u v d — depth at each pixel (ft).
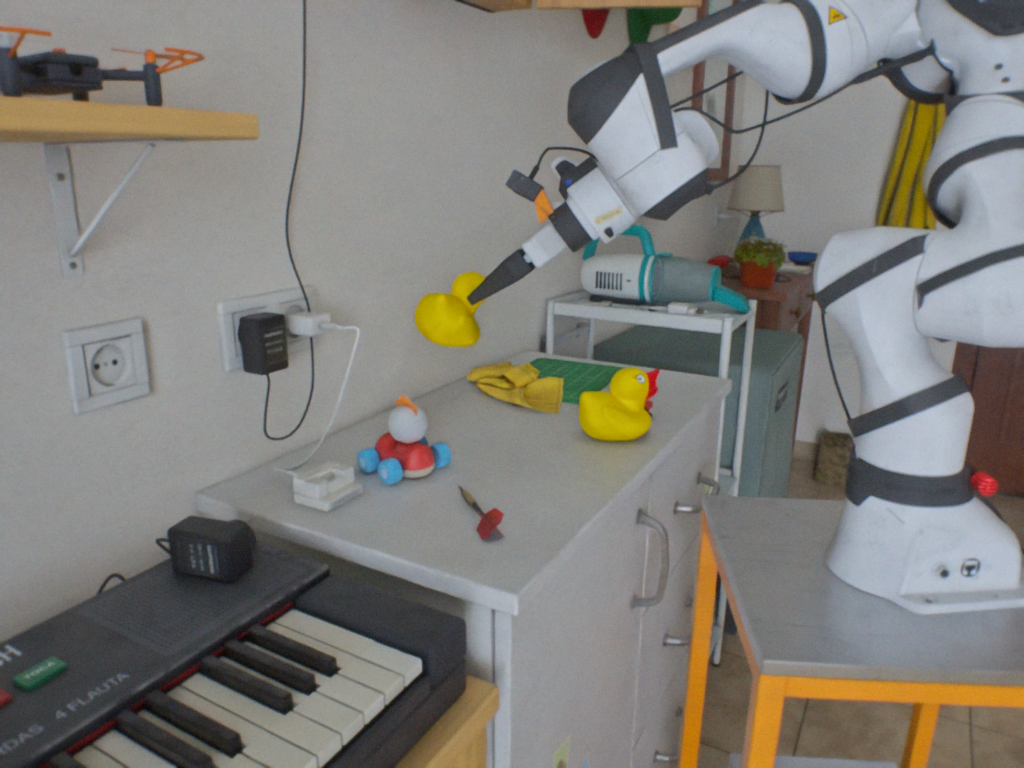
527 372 3.986
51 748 1.519
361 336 3.504
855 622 2.474
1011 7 2.421
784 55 2.635
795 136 9.221
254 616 1.993
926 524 2.530
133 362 2.442
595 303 5.207
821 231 9.338
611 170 2.683
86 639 1.860
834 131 8.995
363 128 3.310
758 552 2.932
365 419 3.617
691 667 3.618
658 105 2.553
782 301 6.554
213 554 2.108
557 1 3.898
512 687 2.280
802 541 3.020
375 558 2.364
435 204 3.874
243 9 2.657
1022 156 2.409
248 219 2.821
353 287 3.405
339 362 3.394
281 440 3.140
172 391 2.631
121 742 1.596
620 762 3.526
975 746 5.019
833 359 9.632
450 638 1.961
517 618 2.240
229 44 2.629
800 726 5.234
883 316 2.506
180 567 2.161
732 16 2.620
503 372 3.999
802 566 2.829
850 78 2.738
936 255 2.367
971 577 2.592
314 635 1.987
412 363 3.895
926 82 2.858
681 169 2.585
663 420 3.614
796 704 5.451
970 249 2.307
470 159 4.102
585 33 5.140
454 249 4.090
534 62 4.573
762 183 8.209
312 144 3.055
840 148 9.008
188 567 2.150
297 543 2.533
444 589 2.251
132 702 1.681
